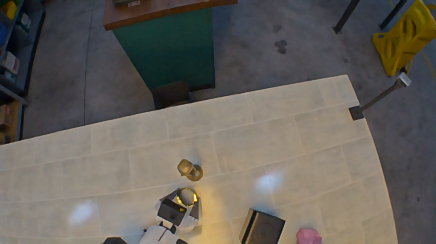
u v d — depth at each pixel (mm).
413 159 1597
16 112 1628
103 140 819
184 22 1054
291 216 722
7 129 1569
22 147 802
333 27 2078
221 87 1839
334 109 859
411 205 1454
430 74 1919
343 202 731
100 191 751
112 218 717
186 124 841
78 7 2245
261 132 829
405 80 543
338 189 749
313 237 664
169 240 515
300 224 711
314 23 2096
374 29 2105
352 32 2072
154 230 526
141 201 742
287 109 860
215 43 1994
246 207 737
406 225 1397
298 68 1904
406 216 1425
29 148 802
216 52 1959
